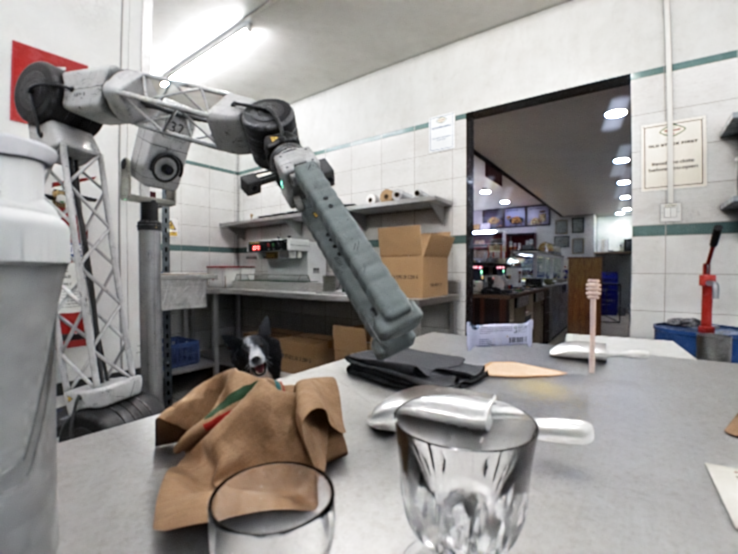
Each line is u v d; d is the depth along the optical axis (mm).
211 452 290
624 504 261
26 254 156
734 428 375
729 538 221
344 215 463
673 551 213
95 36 1202
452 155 2592
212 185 3830
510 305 3675
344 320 3204
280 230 3675
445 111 2616
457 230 2582
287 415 298
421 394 425
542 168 4638
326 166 570
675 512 249
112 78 671
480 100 2465
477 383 556
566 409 448
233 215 4038
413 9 2228
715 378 561
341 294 2502
